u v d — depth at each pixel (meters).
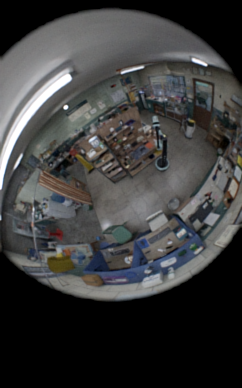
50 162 4.368
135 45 0.176
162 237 0.793
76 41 0.064
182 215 0.857
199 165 1.658
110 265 0.663
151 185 2.176
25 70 0.053
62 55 0.101
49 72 0.152
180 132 2.644
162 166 2.108
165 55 0.404
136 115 1.976
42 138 3.479
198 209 0.655
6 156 0.235
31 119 0.529
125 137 2.112
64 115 3.386
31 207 1.921
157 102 3.211
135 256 0.560
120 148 2.446
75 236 1.940
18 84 0.073
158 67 1.933
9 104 0.098
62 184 1.918
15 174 2.692
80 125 4.028
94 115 4.000
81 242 1.700
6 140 0.198
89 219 2.267
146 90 3.506
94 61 0.295
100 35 0.065
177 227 0.748
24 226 1.830
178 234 0.577
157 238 0.823
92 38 0.072
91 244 1.398
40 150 3.759
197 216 0.596
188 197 1.421
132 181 2.532
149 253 0.643
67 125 3.740
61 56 0.104
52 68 0.141
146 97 3.782
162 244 0.701
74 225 2.268
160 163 2.233
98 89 3.240
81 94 3.113
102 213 2.261
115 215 2.073
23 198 1.705
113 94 3.629
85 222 2.234
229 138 0.702
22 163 3.494
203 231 0.331
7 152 0.231
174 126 2.953
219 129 1.036
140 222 1.669
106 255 0.868
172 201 1.603
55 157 4.297
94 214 2.331
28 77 0.087
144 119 4.151
